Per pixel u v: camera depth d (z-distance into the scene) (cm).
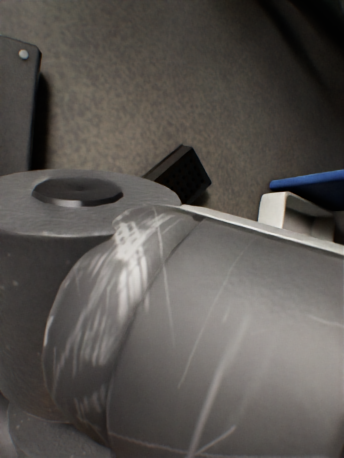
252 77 23.9
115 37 17.0
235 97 22.7
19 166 12.6
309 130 28.7
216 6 21.7
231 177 22.4
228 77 22.3
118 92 17.1
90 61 16.1
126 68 17.4
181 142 19.7
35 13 14.4
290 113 26.9
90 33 16.1
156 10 18.6
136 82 17.8
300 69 28.1
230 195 22.4
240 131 23.0
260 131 24.4
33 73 12.9
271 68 25.4
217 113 21.6
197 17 20.6
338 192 23.1
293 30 27.7
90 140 16.1
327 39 31.6
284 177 26.3
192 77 20.3
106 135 16.7
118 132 17.1
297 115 27.5
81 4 15.8
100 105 16.5
